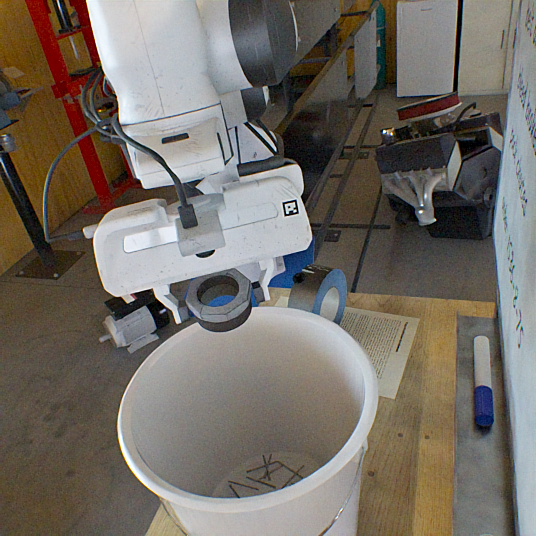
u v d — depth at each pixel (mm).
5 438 2080
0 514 1795
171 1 380
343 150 3927
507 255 623
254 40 460
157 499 1757
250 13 453
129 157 442
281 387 715
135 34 379
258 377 709
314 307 884
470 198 2487
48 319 2723
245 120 885
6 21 3094
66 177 3657
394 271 2643
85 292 2889
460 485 505
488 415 544
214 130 399
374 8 3172
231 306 482
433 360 896
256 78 491
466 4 4270
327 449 735
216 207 451
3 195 3146
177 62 393
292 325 650
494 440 540
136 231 454
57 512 1770
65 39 3571
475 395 574
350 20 5098
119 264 463
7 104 2778
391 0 4893
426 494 698
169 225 458
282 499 439
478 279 2493
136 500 1765
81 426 2076
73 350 2481
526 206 499
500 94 4612
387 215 3122
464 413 573
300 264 1397
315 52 5373
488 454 528
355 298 1068
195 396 677
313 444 752
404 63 4646
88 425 2075
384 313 1016
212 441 723
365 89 2995
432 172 2494
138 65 387
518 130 591
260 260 485
